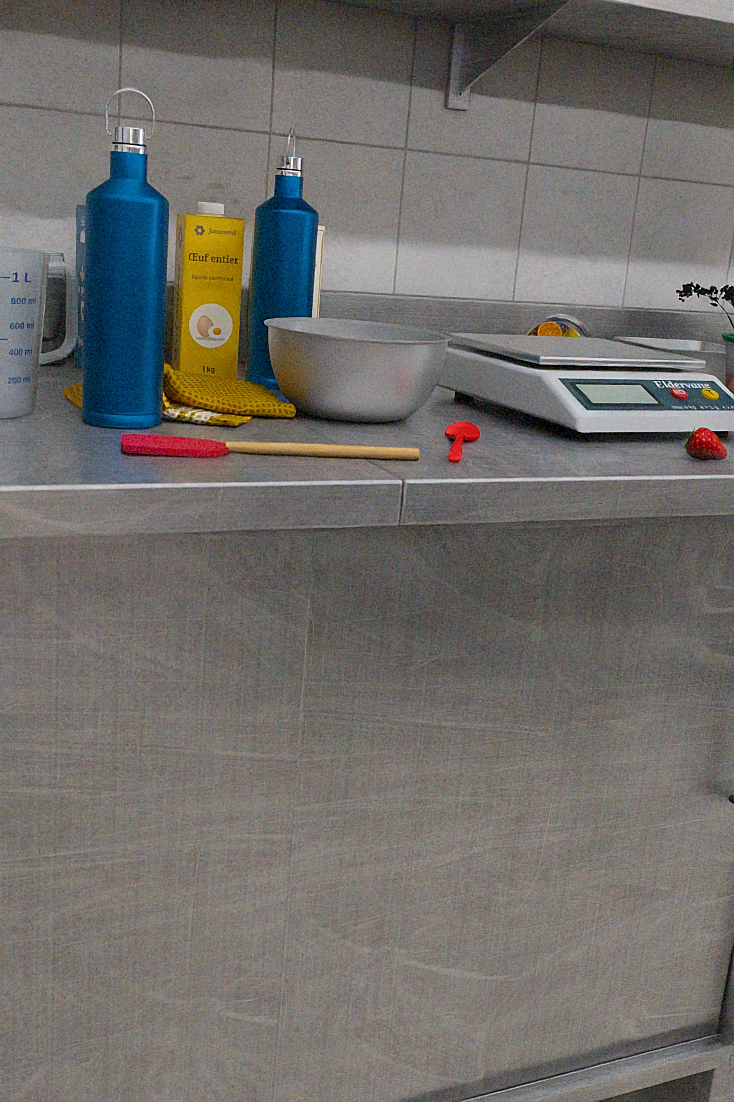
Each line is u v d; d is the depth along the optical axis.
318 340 1.159
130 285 1.045
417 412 1.317
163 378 1.150
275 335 1.201
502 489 1.013
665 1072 1.354
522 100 1.689
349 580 1.031
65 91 1.440
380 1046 1.196
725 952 1.373
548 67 1.691
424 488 0.981
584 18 1.491
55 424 1.076
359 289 1.668
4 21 1.392
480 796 1.159
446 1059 1.239
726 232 1.897
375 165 1.627
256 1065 1.113
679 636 1.206
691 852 1.303
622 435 1.281
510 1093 1.288
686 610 1.200
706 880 1.325
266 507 0.928
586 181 1.768
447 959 1.200
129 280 1.043
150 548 0.927
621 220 1.811
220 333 1.413
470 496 1.002
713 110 1.823
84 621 0.922
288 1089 1.163
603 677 1.180
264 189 1.573
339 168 1.607
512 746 1.157
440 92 1.636
